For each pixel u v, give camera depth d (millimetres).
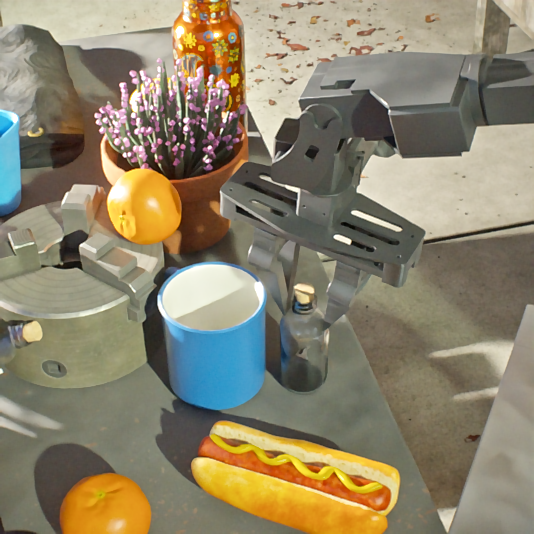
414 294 1823
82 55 1360
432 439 1555
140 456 815
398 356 1701
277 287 811
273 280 806
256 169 797
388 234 747
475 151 2180
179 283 855
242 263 1004
